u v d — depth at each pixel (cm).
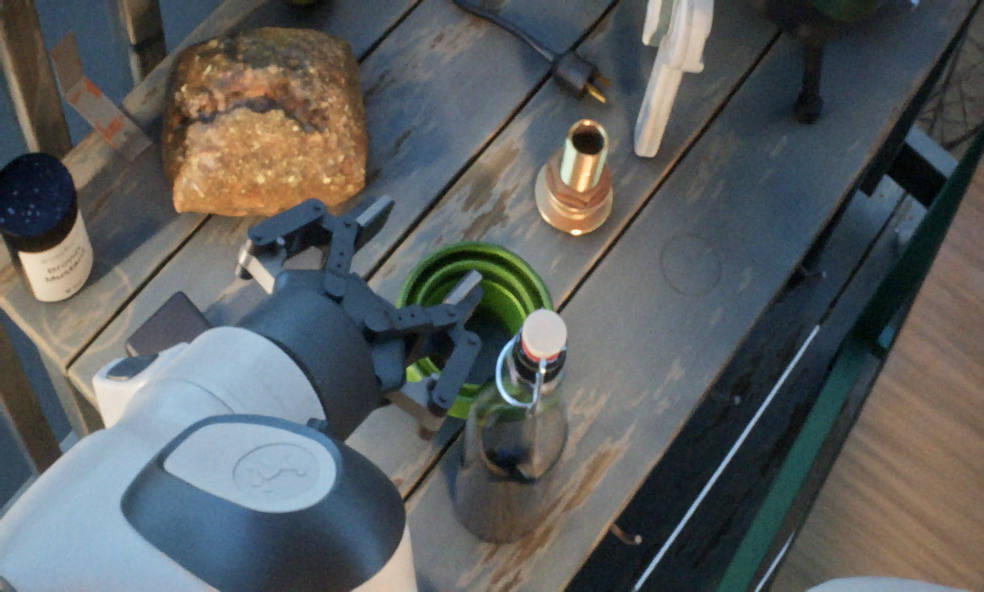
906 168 202.1
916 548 117.0
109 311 104.7
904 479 119.5
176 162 104.2
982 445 121.5
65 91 111.8
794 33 109.6
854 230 212.1
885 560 116.3
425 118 114.0
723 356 107.5
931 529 117.8
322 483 50.2
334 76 106.6
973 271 129.0
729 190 113.7
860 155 116.4
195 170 103.5
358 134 107.1
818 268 208.8
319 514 48.8
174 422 57.0
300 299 65.8
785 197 113.9
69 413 129.2
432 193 111.2
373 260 108.3
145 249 107.1
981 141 149.1
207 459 51.4
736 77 118.4
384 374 68.6
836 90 118.9
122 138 110.6
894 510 118.3
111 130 110.9
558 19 119.3
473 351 72.5
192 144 103.5
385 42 116.8
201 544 48.6
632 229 111.4
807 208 113.7
